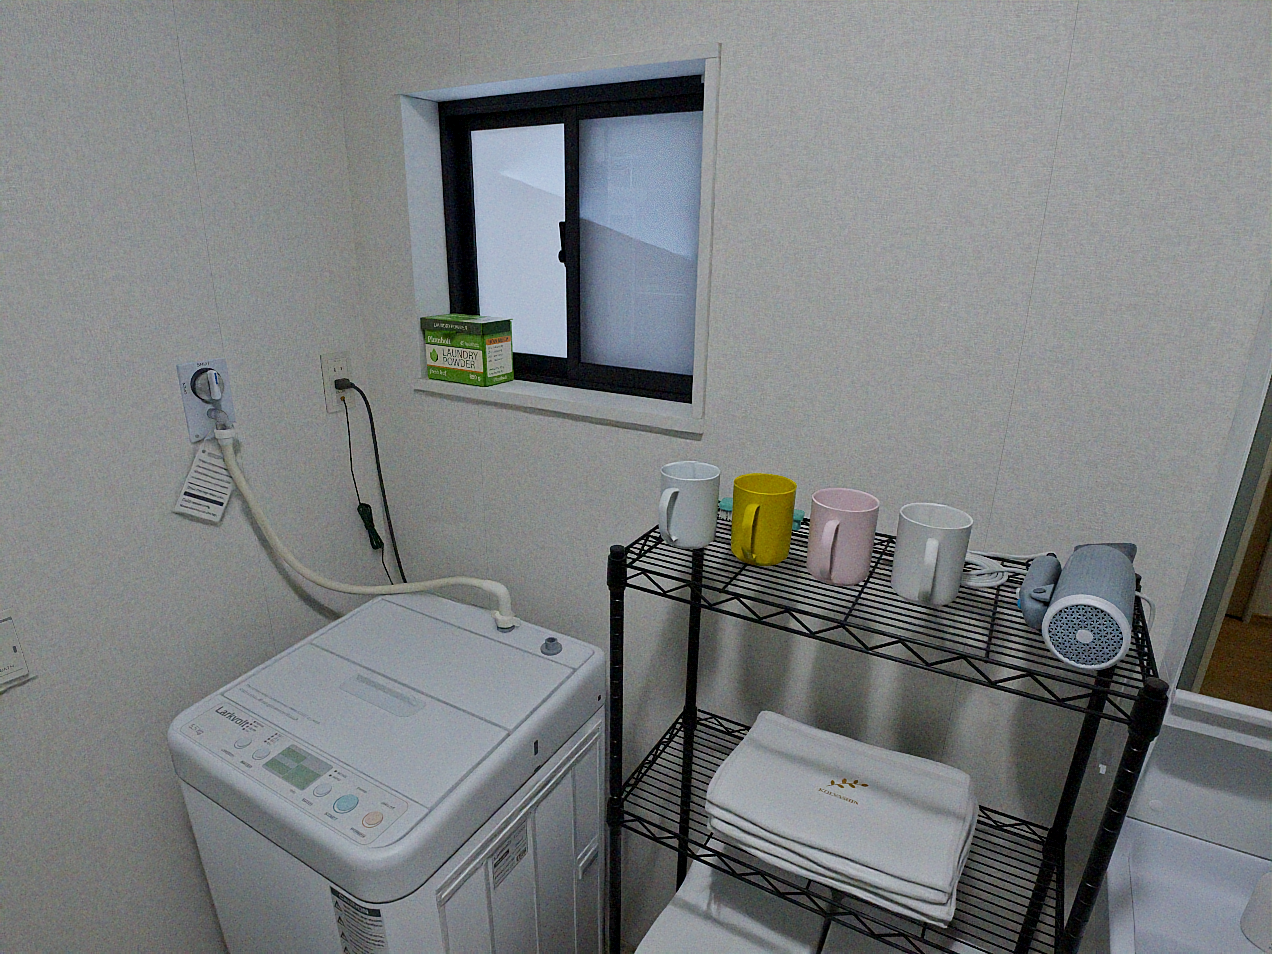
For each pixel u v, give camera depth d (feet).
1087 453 2.922
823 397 3.419
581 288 4.305
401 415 4.921
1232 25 2.319
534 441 4.391
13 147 3.010
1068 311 2.815
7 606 3.301
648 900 5.073
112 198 3.397
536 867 3.872
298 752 3.421
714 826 3.232
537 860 3.886
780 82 3.111
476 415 4.571
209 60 3.666
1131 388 2.779
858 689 3.762
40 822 3.570
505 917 3.690
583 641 4.296
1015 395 2.999
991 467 3.128
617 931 3.728
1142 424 2.794
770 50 3.093
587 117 3.946
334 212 4.509
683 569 4.106
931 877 2.806
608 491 4.216
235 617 4.397
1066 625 2.263
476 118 4.408
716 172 3.368
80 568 3.565
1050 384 2.921
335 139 4.415
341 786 3.219
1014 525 3.146
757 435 3.645
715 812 3.227
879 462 3.371
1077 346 2.834
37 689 3.472
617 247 4.108
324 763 3.353
